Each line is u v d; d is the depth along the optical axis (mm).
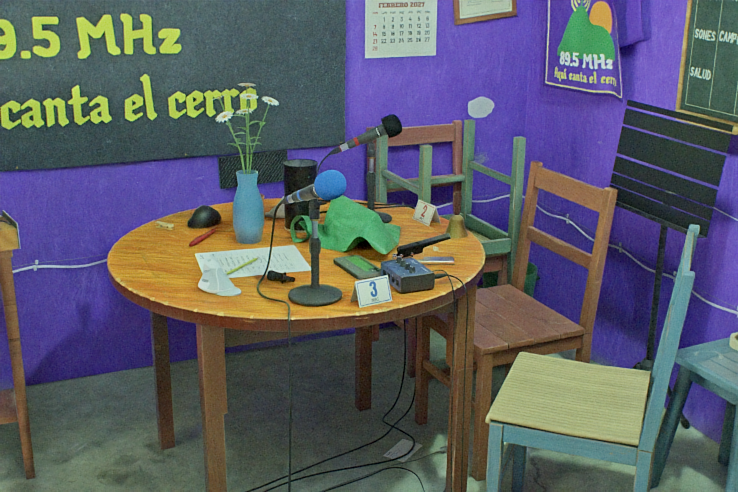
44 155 3195
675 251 3177
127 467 2917
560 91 3688
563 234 3784
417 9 3595
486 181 3960
